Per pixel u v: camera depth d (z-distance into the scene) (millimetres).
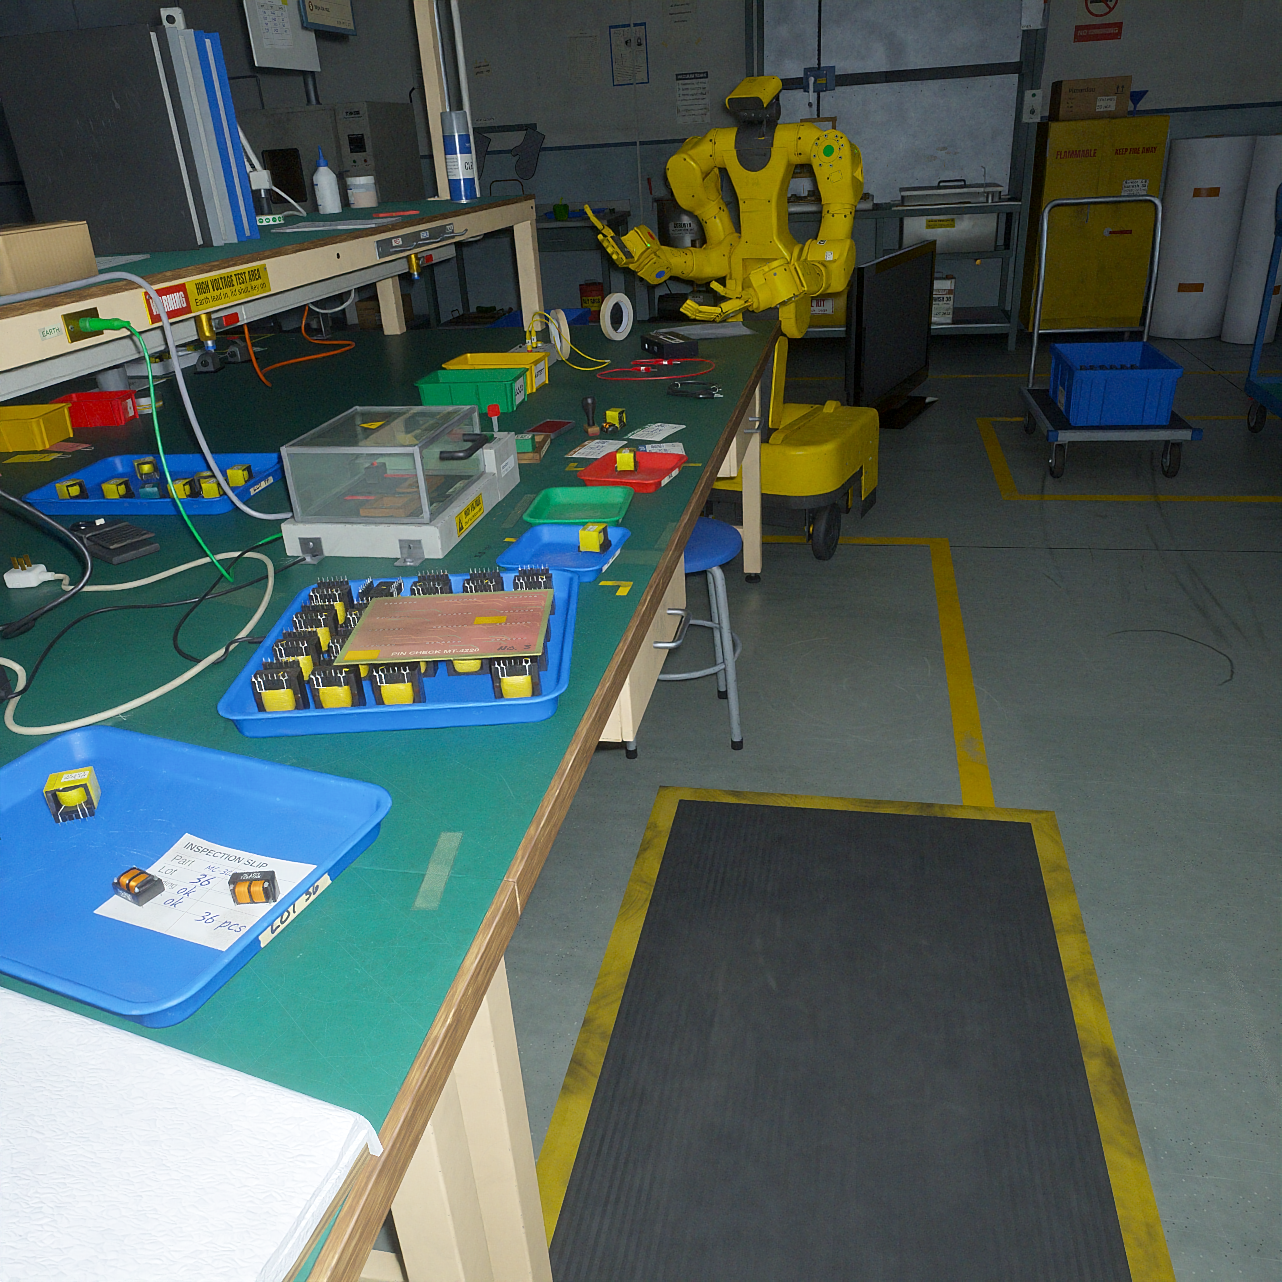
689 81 6286
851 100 6122
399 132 6415
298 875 751
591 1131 1421
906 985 1627
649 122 6435
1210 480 3722
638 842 2005
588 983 1677
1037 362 5639
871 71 6037
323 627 1064
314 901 734
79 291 1199
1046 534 3339
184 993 618
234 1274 455
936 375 5492
